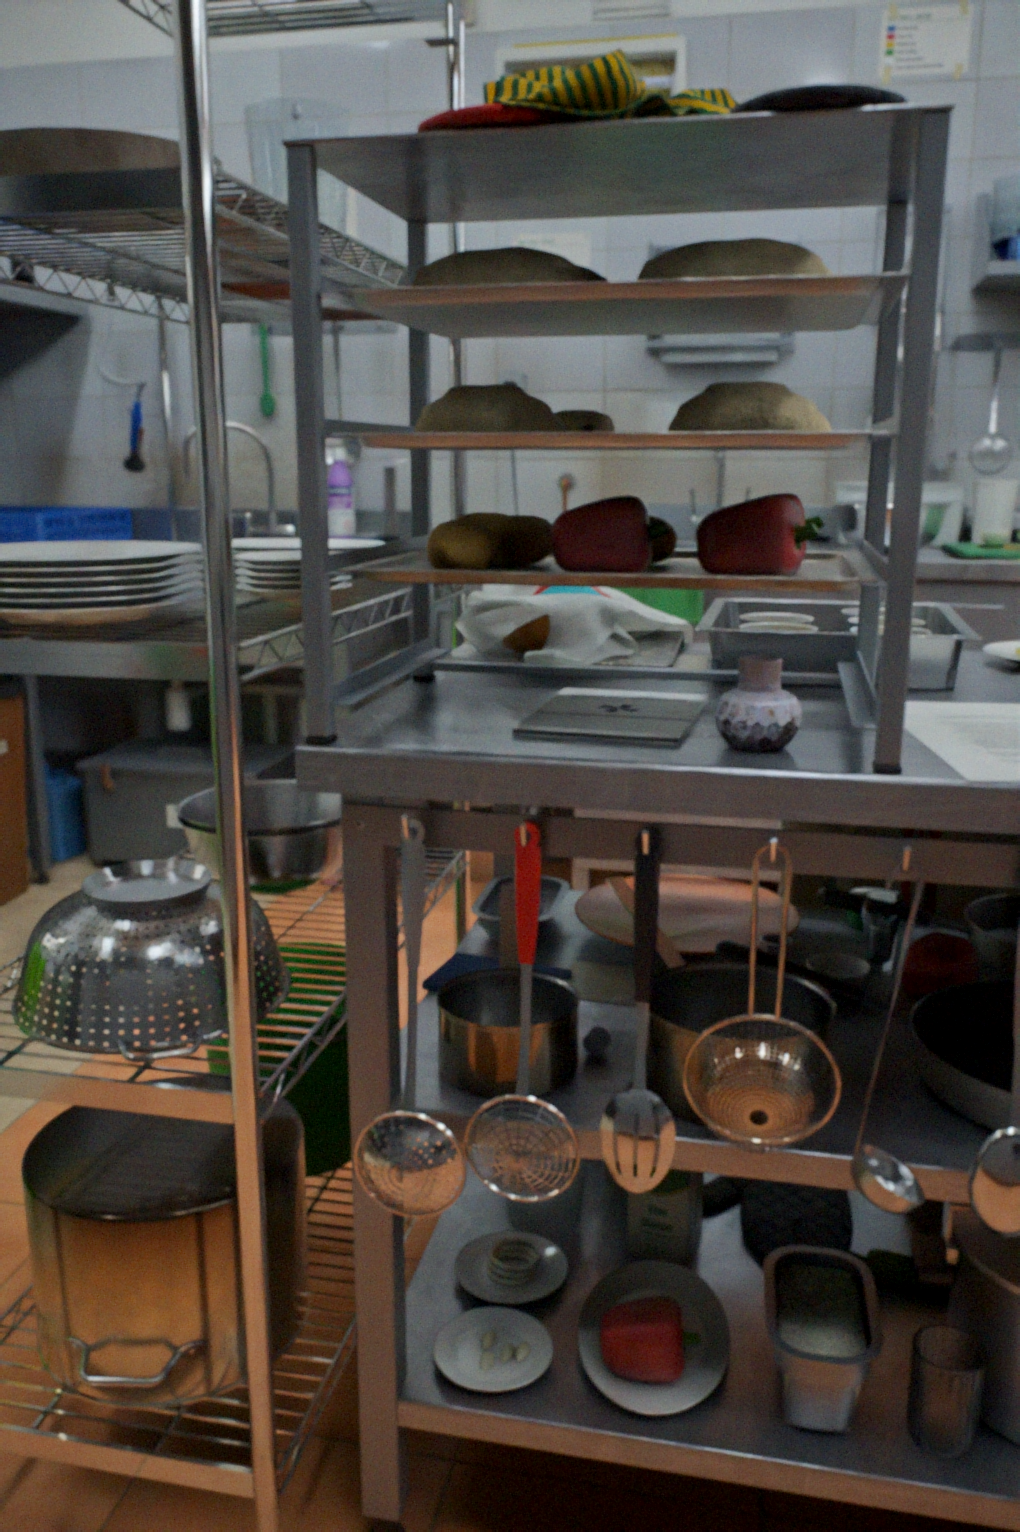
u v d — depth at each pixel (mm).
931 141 863
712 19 3135
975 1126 1131
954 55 3039
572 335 1229
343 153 982
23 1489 1381
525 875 1042
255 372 3593
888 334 1189
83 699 3954
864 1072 1231
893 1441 1187
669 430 1054
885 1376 1272
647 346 3248
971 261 3134
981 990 1318
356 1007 1145
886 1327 1344
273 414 3593
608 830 1049
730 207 1190
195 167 920
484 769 1028
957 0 3012
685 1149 1112
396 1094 1182
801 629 1413
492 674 1416
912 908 985
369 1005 1142
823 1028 1126
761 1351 1307
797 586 979
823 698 1275
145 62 3460
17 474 3826
